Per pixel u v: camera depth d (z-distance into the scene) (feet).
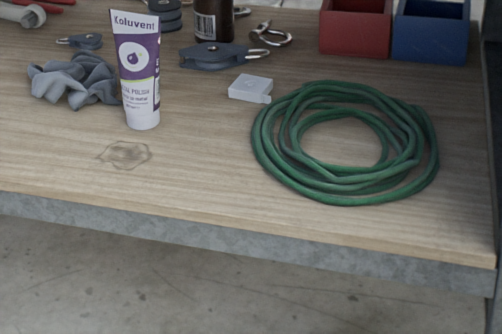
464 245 2.672
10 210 3.274
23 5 4.841
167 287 4.413
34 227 4.971
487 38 4.173
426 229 2.758
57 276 4.552
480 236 2.707
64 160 3.299
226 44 4.030
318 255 2.855
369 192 2.943
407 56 3.885
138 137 3.424
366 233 2.759
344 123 3.417
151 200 3.011
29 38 4.439
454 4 4.230
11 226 4.996
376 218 2.829
